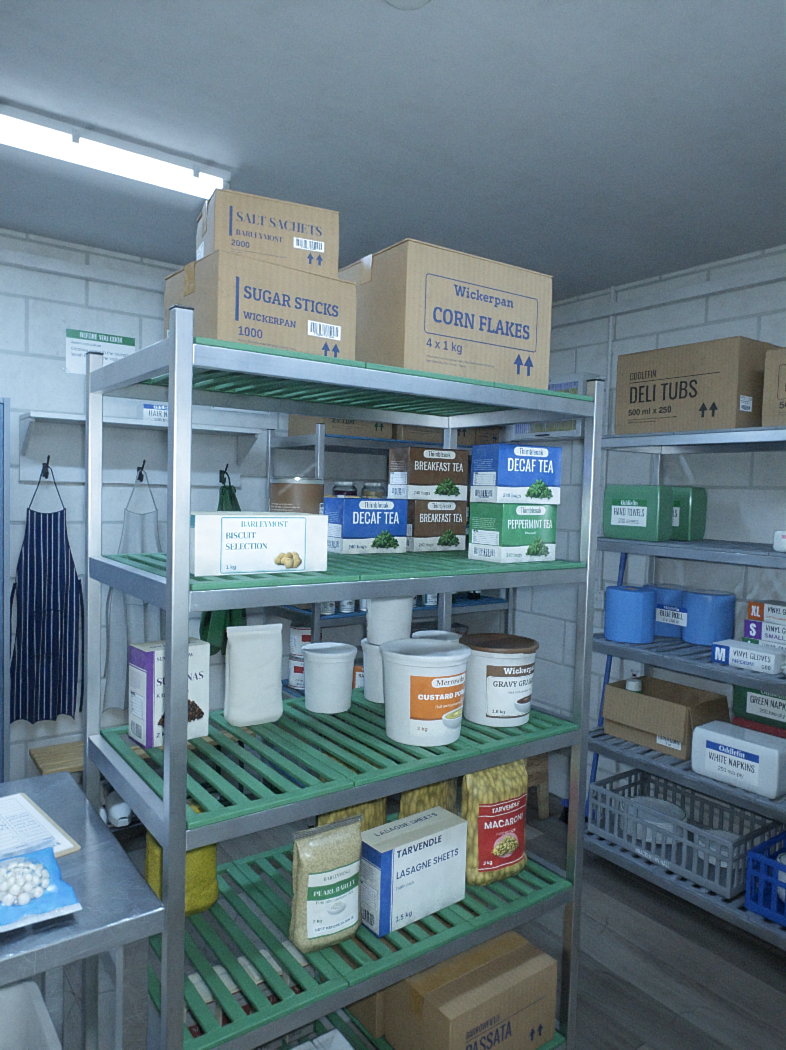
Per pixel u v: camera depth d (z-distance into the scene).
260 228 1.455
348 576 1.368
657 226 2.628
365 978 1.448
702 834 2.562
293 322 1.456
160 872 1.597
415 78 1.731
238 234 1.438
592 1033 2.070
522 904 1.713
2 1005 1.474
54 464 2.983
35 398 2.945
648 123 1.908
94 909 1.131
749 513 2.887
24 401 2.922
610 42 1.573
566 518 3.633
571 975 1.828
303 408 1.897
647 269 3.125
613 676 3.413
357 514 1.833
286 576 1.351
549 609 3.727
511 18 1.503
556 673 3.693
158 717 1.559
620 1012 2.158
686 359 2.629
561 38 1.564
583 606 1.785
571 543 3.609
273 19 1.528
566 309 3.621
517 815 1.826
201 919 1.618
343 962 1.485
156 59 1.684
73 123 1.995
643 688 3.119
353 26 1.543
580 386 3.405
